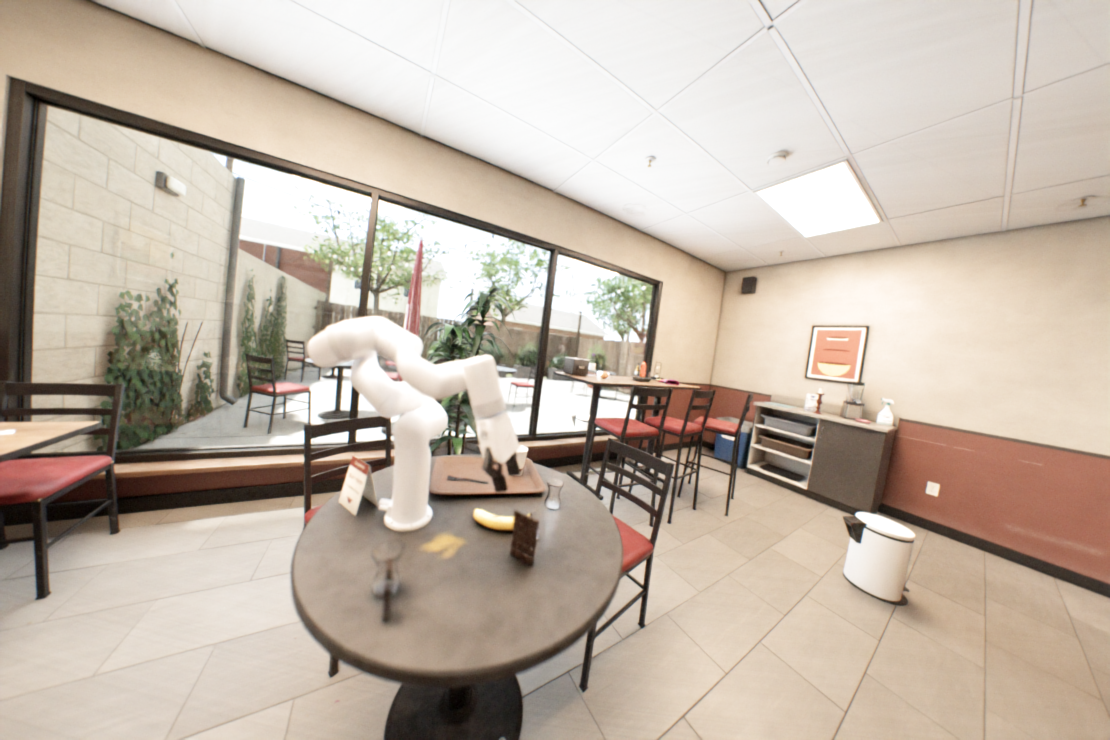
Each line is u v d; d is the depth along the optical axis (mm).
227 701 827
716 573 1680
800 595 1556
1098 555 1763
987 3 924
